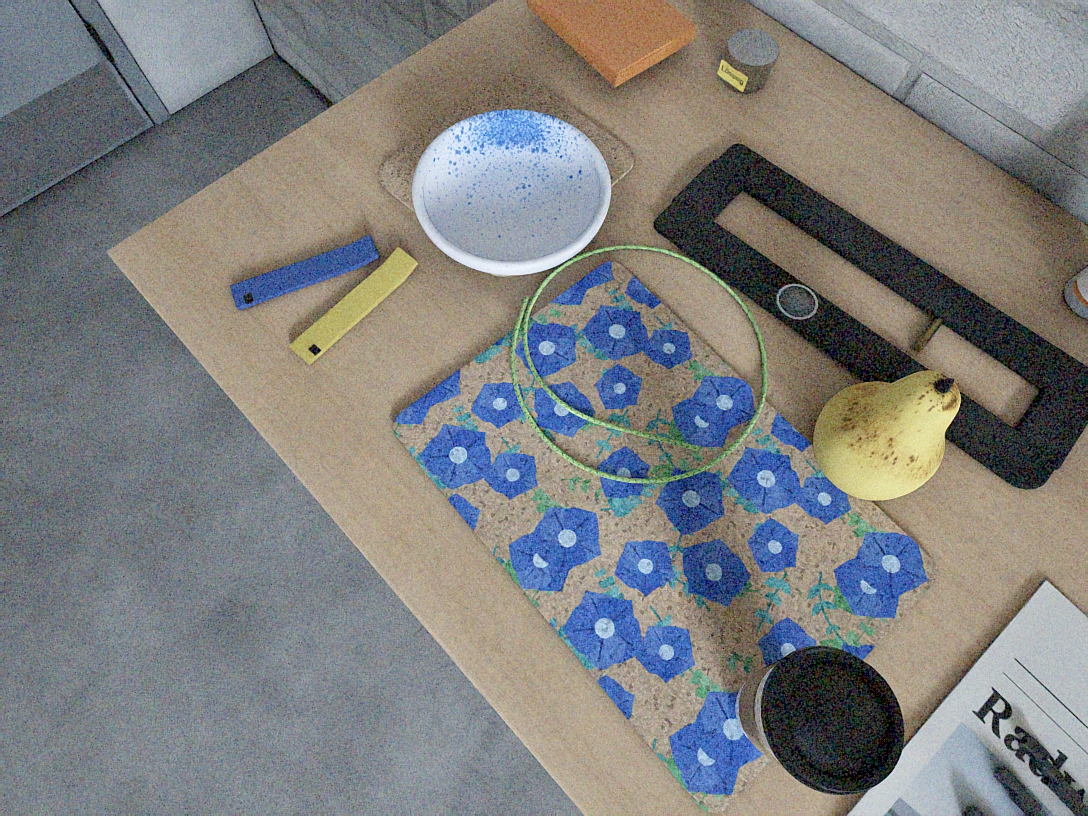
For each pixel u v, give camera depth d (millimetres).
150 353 1481
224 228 548
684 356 503
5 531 1329
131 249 540
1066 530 460
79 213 1622
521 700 416
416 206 510
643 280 533
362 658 1246
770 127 595
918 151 586
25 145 1537
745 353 509
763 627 430
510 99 599
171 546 1321
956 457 479
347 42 1433
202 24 1645
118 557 1312
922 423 398
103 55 1524
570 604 434
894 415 408
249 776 1171
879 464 423
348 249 536
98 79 1551
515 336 504
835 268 539
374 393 494
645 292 524
